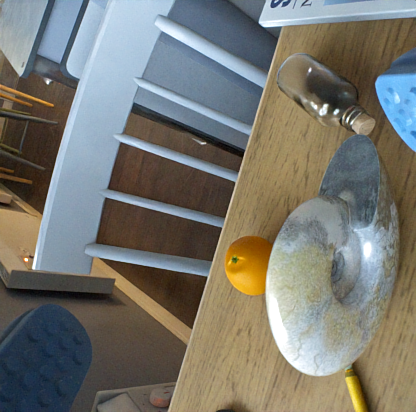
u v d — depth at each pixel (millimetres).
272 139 386
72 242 530
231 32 698
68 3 648
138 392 808
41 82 3864
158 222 1844
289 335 196
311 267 198
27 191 3501
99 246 549
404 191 280
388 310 273
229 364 371
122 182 2191
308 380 307
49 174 3145
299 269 195
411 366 255
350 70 334
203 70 724
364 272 235
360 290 231
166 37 647
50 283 1439
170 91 559
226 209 1512
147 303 1681
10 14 849
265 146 391
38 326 76
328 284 207
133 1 492
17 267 1411
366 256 235
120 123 548
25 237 1852
